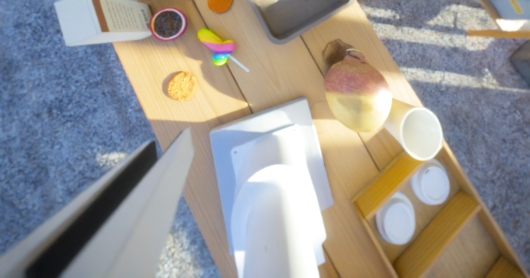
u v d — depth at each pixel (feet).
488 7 3.971
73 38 0.675
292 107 1.063
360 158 1.117
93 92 3.318
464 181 1.068
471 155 4.070
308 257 0.543
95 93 3.304
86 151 3.097
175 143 0.171
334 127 1.130
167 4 1.129
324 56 1.208
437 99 4.189
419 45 4.408
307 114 1.067
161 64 1.059
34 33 3.364
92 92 3.316
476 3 4.943
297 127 1.031
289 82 1.143
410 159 1.086
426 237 1.035
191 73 1.073
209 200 0.967
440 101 4.206
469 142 4.117
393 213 1.026
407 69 4.243
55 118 3.118
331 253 0.999
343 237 1.022
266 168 0.774
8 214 2.826
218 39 1.068
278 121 1.037
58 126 3.134
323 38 1.231
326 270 0.981
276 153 0.854
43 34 3.381
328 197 0.999
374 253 1.029
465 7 4.809
